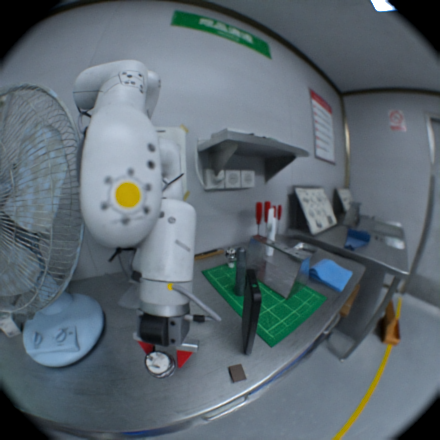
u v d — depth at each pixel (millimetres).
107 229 94
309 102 911
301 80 818
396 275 390
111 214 93
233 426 341
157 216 128
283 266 561
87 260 479
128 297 370
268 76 674
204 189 678
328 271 475
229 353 246
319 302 352
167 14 263
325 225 944
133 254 212
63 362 115
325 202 1049
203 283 482
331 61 683
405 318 624
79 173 118
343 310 802
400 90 471
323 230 933
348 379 446
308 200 932
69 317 208
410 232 875
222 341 276
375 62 383
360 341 522
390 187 1046
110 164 93
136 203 106
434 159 447
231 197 758
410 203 847
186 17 314
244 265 394
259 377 188
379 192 1184
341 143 1329
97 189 87
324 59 695
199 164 637
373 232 800
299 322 301
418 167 669
